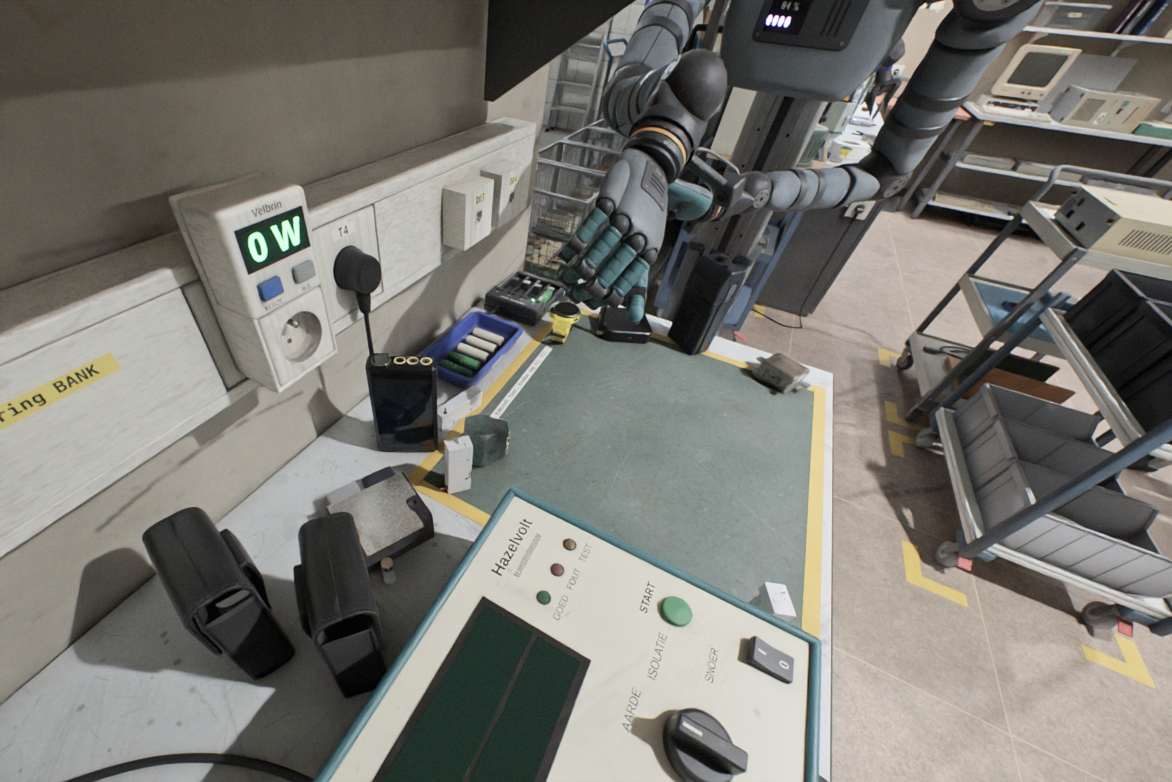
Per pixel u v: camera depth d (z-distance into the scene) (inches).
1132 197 57.88
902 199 151.84
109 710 13.11
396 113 17.70
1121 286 48.60
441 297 26.38
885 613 51.72
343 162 16.40
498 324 27.26
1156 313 43.62
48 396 9.45
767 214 35.13
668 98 16.16
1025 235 143.16
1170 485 68.98
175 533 11.20
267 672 13.94
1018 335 58.74
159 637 14.57
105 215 10.86
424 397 18.27
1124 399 43.32
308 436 20.78
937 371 75.25
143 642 14.44
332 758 9.40
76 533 13.25
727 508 19.55
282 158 14.26
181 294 11.04
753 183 27.29
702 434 22.73
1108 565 46.72
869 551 57.47
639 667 11.11
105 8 9.47
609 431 22.49
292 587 15.99
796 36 24.43
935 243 134.90
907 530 60.13
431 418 19.13
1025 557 49.71
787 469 21.38
